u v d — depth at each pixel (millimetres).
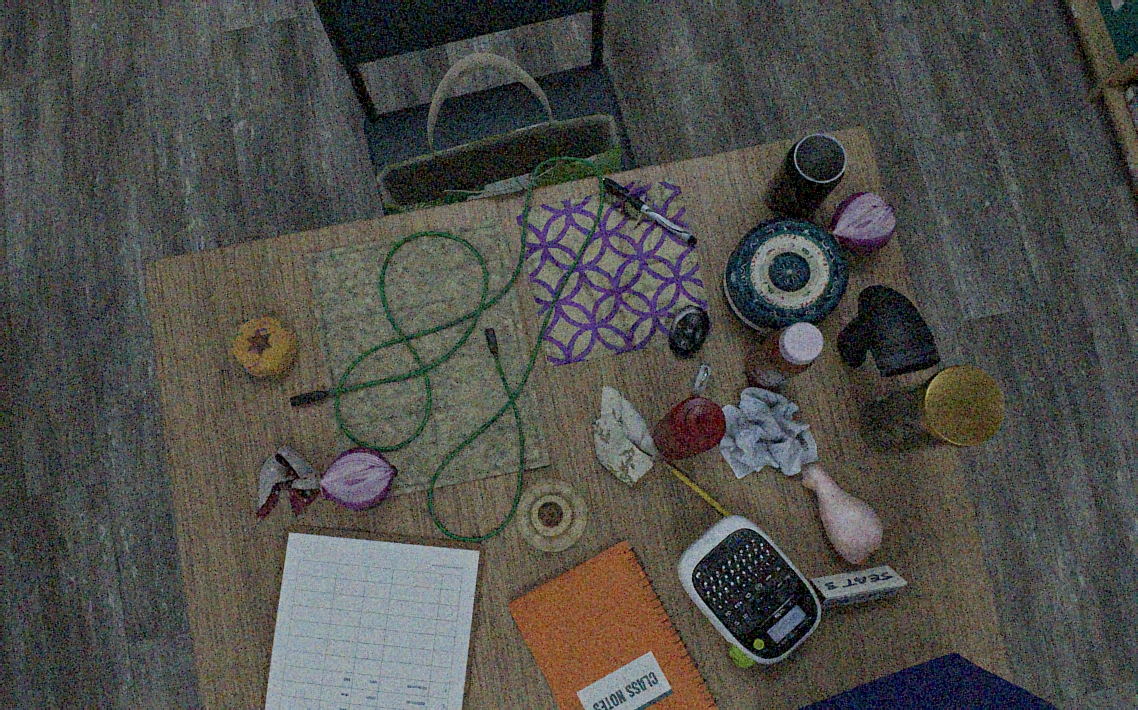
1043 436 1760
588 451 998
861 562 949
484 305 1021
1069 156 1867
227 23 1922
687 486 991
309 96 1890
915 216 1842
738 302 978
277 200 1849
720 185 1054
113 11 1931
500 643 962
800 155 1010
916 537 981
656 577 974
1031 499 1738
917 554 978
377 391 1007
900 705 876
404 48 1234
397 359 1013
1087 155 1868
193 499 989
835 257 976
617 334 1021
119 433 1763
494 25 1235
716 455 998
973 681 872
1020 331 1798
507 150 1255
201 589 972
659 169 1058
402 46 1229
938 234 1835
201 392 1011
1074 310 1806
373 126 1382
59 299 1812
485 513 986
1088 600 1701
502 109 1387
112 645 1689
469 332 1014
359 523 985
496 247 1037
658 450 999
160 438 1761
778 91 1891
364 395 1006
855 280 1033
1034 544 1722
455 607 964
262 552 979
